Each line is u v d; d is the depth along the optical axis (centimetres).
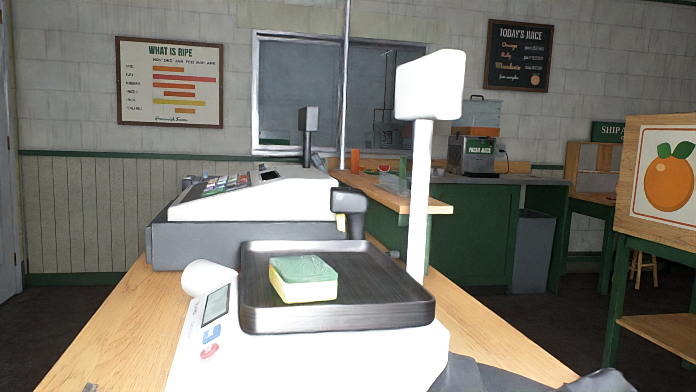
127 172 357.4
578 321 332.1
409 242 67.1
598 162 437.1
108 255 363.2
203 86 359.4
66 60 339.2
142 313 78.5
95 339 68.5
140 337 69.8
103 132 351.0
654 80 440.2
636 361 275.0
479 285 375.0
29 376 232.2
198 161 366.7
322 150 409.8
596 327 322.7
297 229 105.1
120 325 73.6
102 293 347.6
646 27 430.5
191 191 119.7
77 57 340.3
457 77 56.3
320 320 50.4
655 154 224.4
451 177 353.8
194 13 351.8
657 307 367.1
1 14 312.8
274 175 113.8
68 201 352.2
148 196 362.9
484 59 403.3
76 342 67.4
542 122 423.0
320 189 106.4
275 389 51.7
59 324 292.2
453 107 56.8
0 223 317.4
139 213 363.4
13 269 334.9
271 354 51.1
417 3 384.7
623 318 252.2
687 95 449.9
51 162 345.8
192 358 53.8
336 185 107.0
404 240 115.4
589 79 426.4
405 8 383.3
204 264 83.9
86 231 357.5
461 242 360.7
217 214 102.5
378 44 390.6
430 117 59.2
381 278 66.5
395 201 105.8
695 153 204.6
